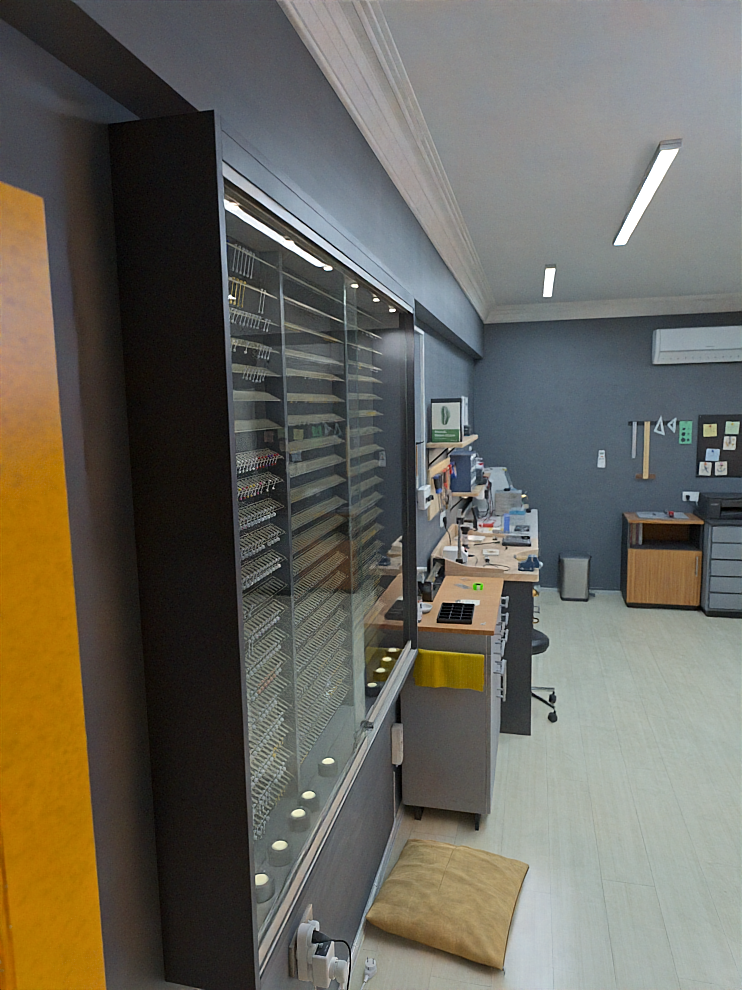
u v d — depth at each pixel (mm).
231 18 1072
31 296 605
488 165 2543
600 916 2403
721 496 5701
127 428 973
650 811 3011
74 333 859
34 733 618
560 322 6203
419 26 1600
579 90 1946
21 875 606
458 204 3032
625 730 3756
